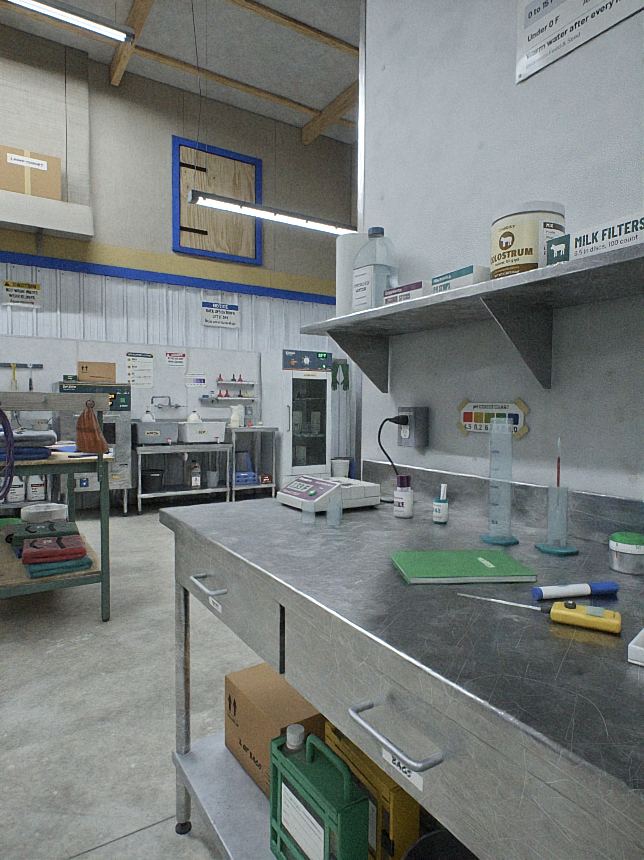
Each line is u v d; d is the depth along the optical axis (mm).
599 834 419
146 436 5723
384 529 1206
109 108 5923
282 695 1362
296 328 7313
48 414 5720
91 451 2652
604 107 1103
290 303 7247
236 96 6478
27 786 1620
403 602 756
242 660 2433
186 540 1244
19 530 3212
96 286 5942
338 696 730
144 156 6142
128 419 5461
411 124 1597
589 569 918
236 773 1363
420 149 1566
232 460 6220
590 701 504
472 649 610
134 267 6128
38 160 5329
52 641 2613
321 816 961
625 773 405
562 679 544
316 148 7340
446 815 560
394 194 1668
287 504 1504
